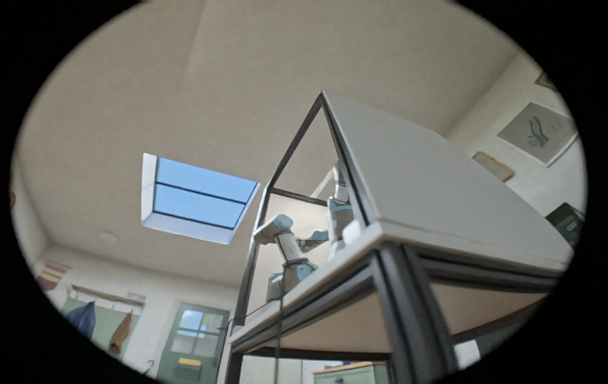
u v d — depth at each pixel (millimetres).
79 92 1850
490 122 1708
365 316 501
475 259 316
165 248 3583
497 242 356
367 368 1263
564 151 1111
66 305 2961
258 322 554
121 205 2898
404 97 1903
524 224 494
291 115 2040
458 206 425
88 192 2743
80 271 3552
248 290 933
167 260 3853
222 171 2488
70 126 2092
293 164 2411
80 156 2354
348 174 441
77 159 2382
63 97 1869
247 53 1682
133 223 3156
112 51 1621
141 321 3309
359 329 582
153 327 3303
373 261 286
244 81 1835
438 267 271
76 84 1793
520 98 1498
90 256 3847
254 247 1141
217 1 1410
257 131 2153
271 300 711
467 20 1426
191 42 1614
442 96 1880
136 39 1571
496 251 340
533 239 436
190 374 2808
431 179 502
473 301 455
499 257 327
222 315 3881
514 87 1567
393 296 240
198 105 1978
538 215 625
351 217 537
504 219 466
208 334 3524
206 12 1463
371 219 311
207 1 1405
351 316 500
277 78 1818
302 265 729
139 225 3184
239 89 1882
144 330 3210
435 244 297
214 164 2424
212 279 4306
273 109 2003
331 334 620
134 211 2974
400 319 217
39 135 2145
